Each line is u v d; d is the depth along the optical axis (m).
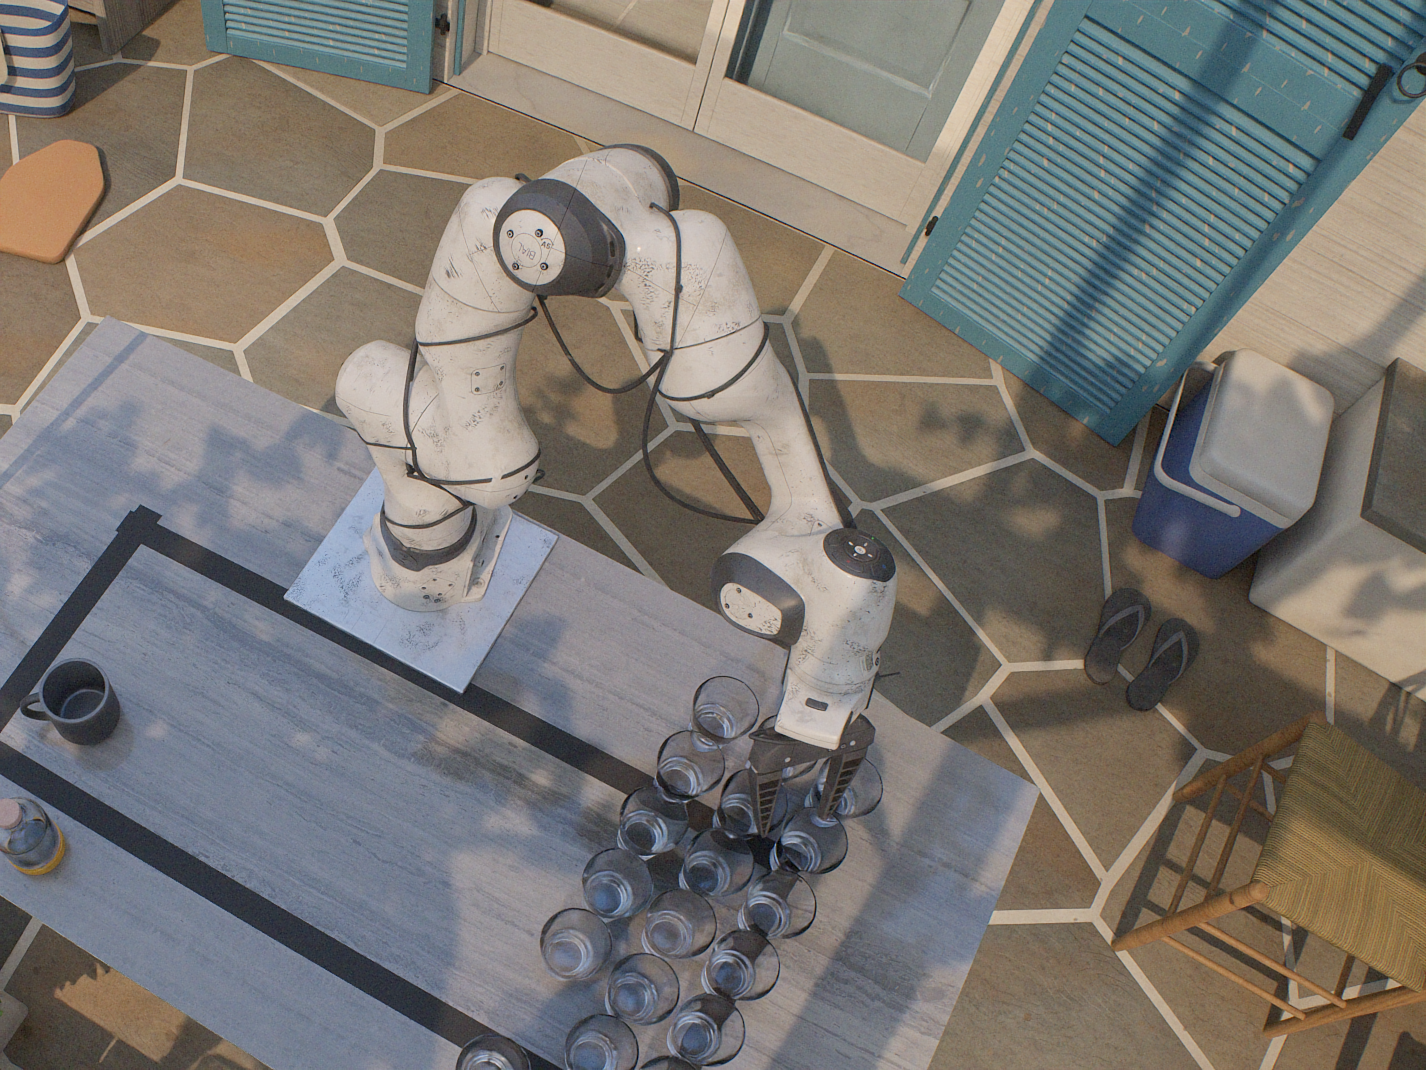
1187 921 2.007
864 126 2.768
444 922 1.513
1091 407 2.641
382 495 1.727
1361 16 1.667
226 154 3.084
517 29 3.082
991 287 2.628
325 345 2.837
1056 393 2.691
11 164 3.107
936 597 2.547
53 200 3.007
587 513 2.647
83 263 2.962
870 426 2.713
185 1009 1.484
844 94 2.968
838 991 1.460
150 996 2.296
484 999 1.476
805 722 1.151
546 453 2.707
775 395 1.097
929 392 2.745
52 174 3.043
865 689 1.159
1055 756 2.402
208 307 2.892
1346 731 2.394
